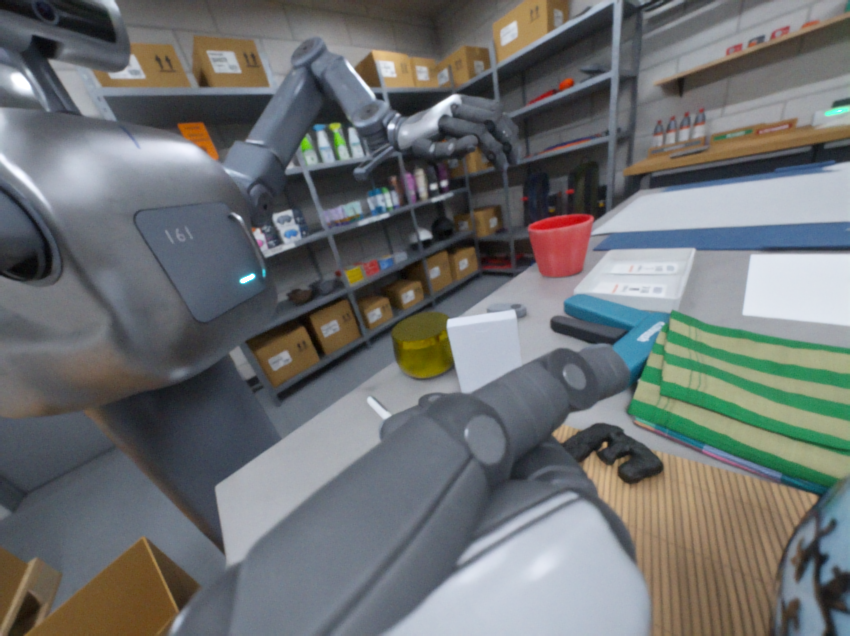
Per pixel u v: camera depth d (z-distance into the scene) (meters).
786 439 0.186
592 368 0.110
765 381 0.222
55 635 0.735
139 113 1.438
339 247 2.554
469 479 0.068
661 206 0.763
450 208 3.395
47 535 1.415
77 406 0.448
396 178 2.548
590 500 0.076
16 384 0.408
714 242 0.492
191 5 1.688
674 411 0.218
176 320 0.423
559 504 0.069
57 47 0.389
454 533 0.058
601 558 0.060
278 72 2.029
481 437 0.077
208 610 0.050
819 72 1.502
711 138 1.792
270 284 0.623
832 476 0.165
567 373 0.102
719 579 0.141
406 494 0.060
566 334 0.364
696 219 0.607
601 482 0.194
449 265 3.000
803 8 1.458
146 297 0.393
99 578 0.796
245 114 1.795
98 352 0.392
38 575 1.112
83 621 0.775
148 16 1.584
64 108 0.408
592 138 2.099
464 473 0.068
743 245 0.455
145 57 1.338
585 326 0.337
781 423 0.192
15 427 1.667
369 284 2.827
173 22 1.651
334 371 2.170
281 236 1.845
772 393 0.212
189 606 0.053
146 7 1.574
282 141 0.725
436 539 0.055
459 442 0.074
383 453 0.072
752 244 0.451
